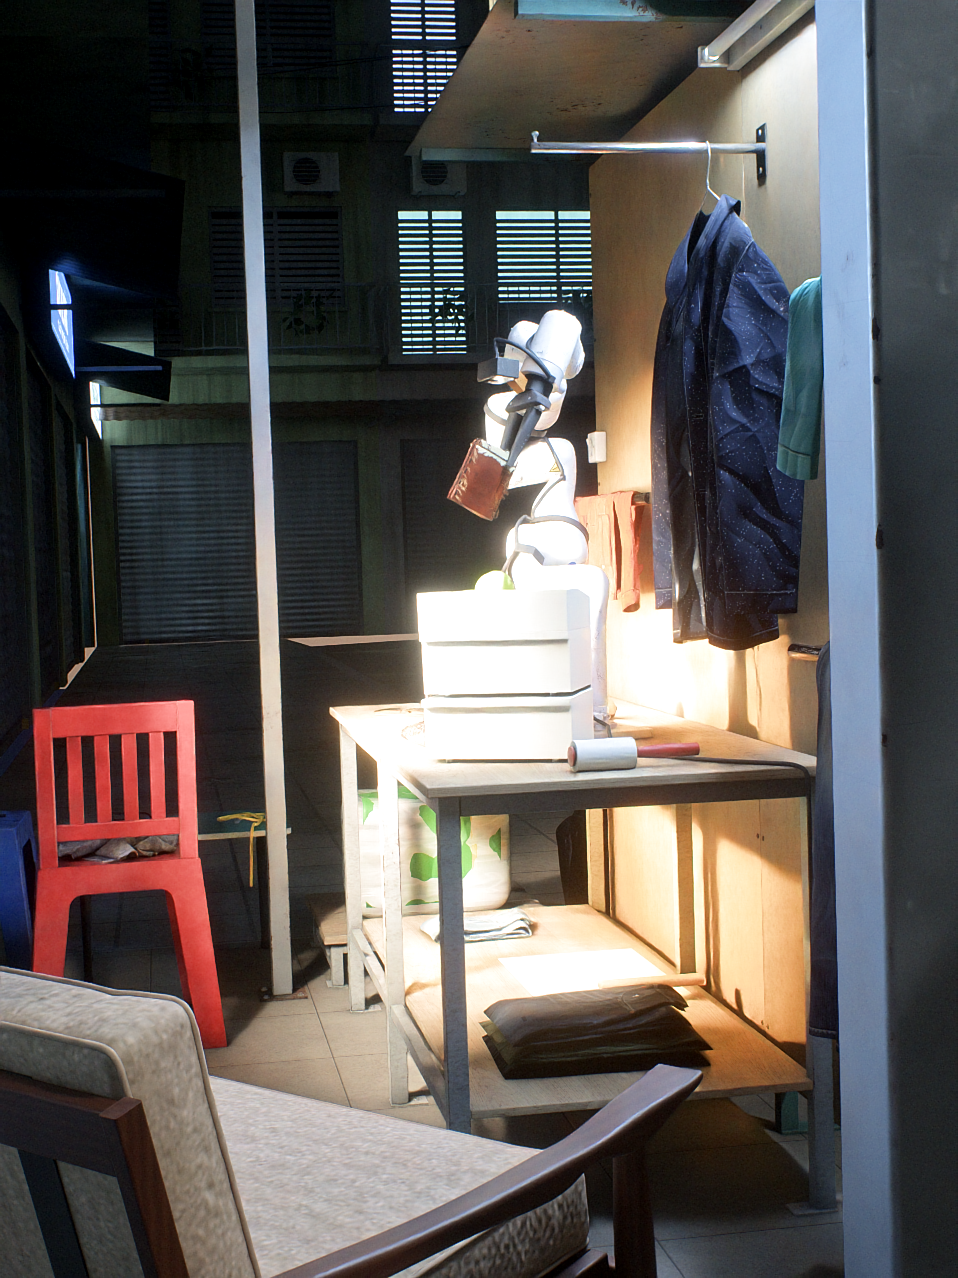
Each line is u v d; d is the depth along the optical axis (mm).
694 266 3104
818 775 2614
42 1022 1532
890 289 611
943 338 615
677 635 3332
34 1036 1521
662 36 3454
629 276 4100
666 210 3789
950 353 616
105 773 4005
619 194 4156
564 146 3117
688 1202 3019
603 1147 1851
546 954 3929
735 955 3534
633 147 3139
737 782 2901
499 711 3065
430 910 4769
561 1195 1912
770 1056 3090
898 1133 625
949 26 611
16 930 4629
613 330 4261
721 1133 3368
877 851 626
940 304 614
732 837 3522
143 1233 1443
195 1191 1517
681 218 3686
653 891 4115
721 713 3559
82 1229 1565
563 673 3035
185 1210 1510
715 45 3190
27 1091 1505
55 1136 1493
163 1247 1454
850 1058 659
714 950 3670
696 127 3562
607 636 4440
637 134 3985
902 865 621
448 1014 2831
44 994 1585
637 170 3997
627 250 4108
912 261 612
